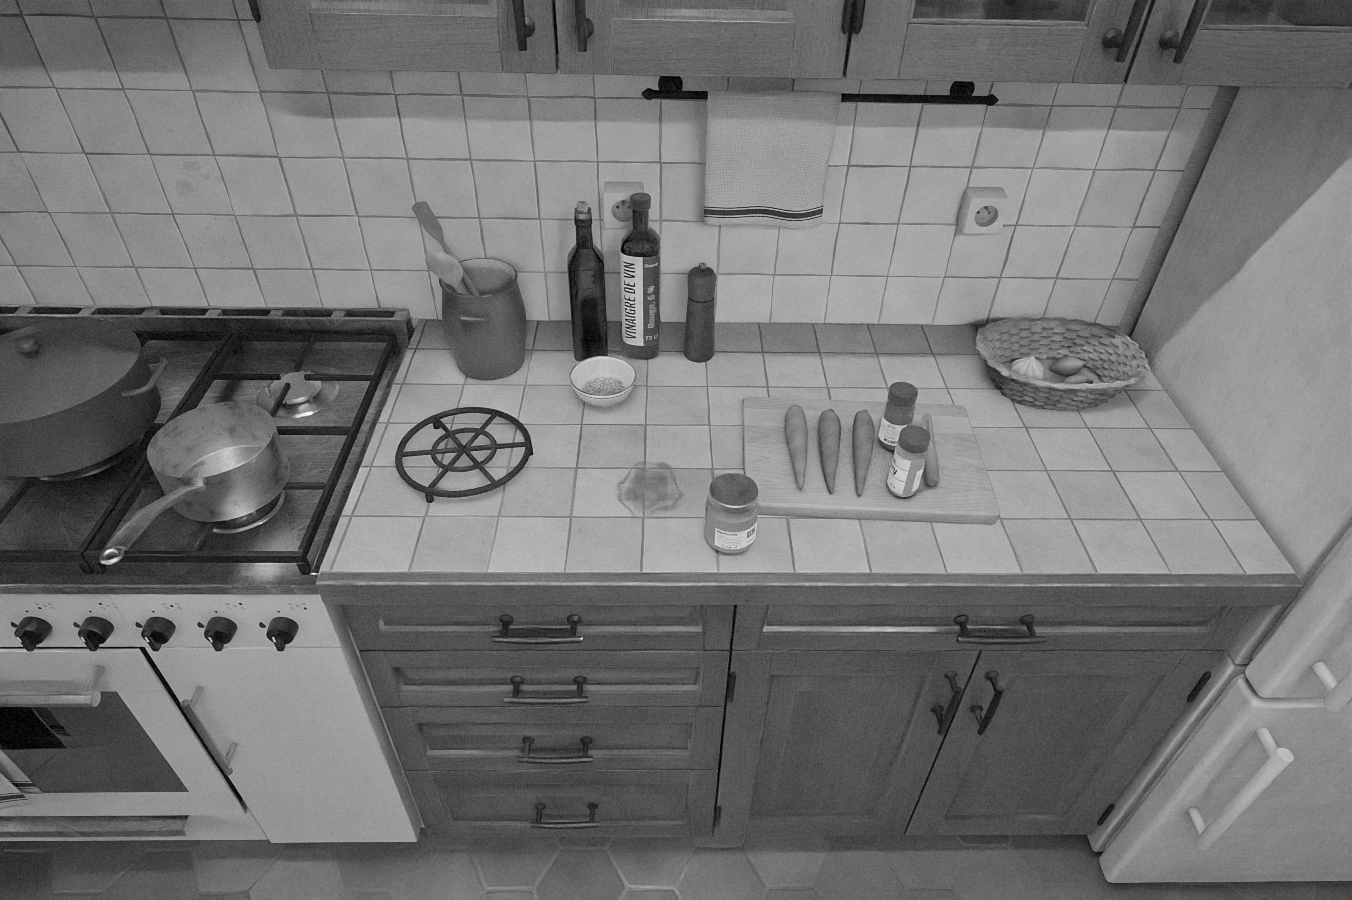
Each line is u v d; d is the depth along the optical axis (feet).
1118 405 4.706
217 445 4.168
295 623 3.879
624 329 4.813
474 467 4.105
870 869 5.677
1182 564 3.837
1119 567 3.815
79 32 4.104
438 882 5.553
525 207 4.726
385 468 4.191
